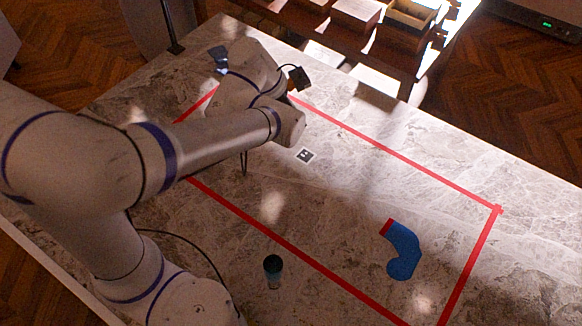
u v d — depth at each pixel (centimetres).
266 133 91.4
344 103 176.1
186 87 178.6
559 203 150.7
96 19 324.7
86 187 48.3
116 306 98.2
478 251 138.8
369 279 132.1
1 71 267.2
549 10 310.3
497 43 323.0
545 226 145.1
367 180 153.8
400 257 135.9
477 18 340.8
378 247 138.5
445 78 298.5
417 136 166.8
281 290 129.2
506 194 152.2
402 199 149.6
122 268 85.6
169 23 179.1
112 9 332.7
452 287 131.4
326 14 212.0
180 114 169.7
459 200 150.1
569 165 256.7
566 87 296.8
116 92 175.6
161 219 142.0
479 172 157.5
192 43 195.4
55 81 284.6
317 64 189.7
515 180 155.9
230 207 145.5
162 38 268.2
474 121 275.4
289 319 124.2
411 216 145.7
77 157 48.3
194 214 143.5
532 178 156.7
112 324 122.2
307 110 173.1
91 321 195.2
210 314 95.1
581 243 141.7
